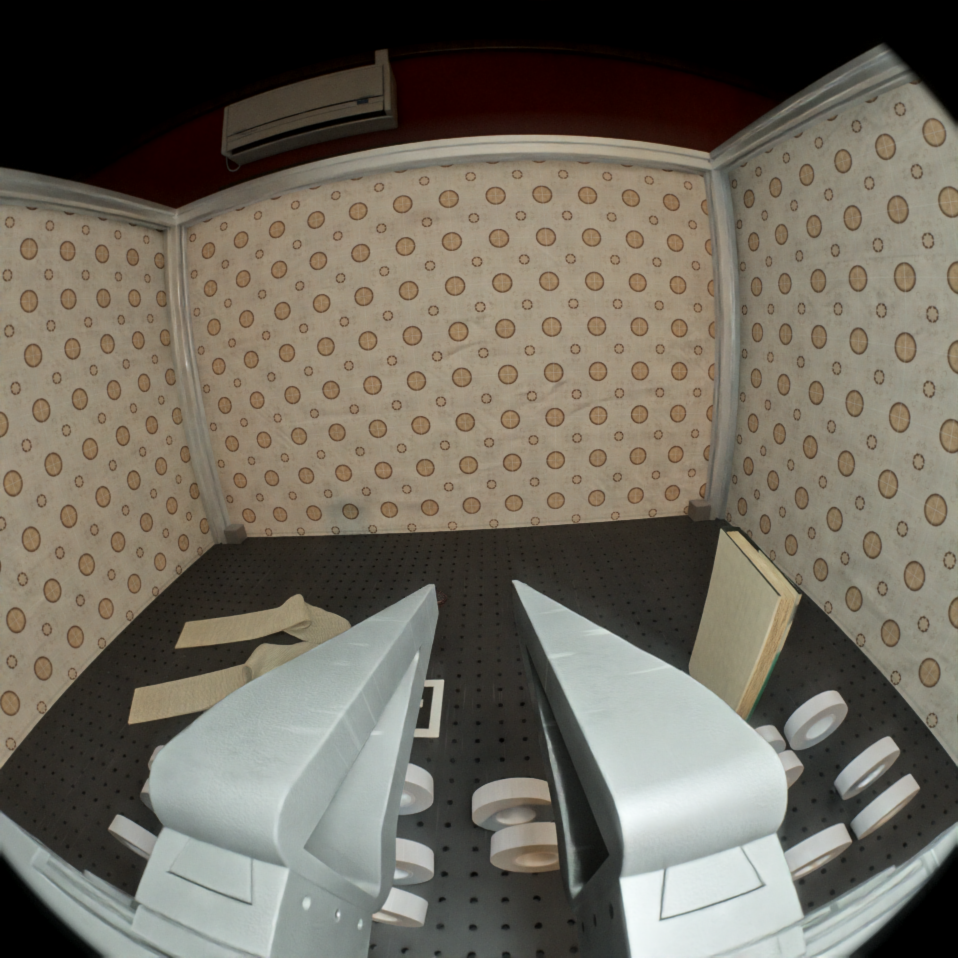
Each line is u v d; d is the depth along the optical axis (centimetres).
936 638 25.3
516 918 20.3
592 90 131.9
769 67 99.9
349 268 70.6
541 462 82.8
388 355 76.3
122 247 51.9
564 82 130.9
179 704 40.7
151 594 63.7
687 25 89.5
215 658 50.6
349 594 67.1
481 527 87.9
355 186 64.8
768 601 28.1
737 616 33.5
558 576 68.6
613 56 121.1
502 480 84.3
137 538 61.7
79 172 124.4
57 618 40.1
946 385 24.5
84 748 29.9
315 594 67.3
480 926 19.7
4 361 31.2
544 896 22.0
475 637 55.5
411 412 80.0
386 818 6.0
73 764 27.0
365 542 85.4
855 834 16.7
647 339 73.8
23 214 27.3
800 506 55.5
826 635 43.4
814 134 32.0
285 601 65.3
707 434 79.7
